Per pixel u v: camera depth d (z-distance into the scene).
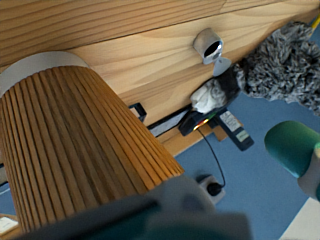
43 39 0.126
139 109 0.294
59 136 0.105
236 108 0.962
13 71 0.124
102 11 0.135
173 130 0.668
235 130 0.635
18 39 0.116
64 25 0.127
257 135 0.925
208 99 0.404
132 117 0.134
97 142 0.107
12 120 0.112
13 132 0.112
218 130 0.750
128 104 0.283
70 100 0.116
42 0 0.106
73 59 0.143
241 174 0.806
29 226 0.098
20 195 0.102
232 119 0.649
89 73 0.142
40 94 0.115
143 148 0.115
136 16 0.156
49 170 0.098
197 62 0.304
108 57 0.177
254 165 0.844
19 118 0.111
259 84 0.412
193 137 0.795
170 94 0.351
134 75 0.227
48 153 0.102
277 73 0.393
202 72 0.354
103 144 0.106
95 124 0.113
